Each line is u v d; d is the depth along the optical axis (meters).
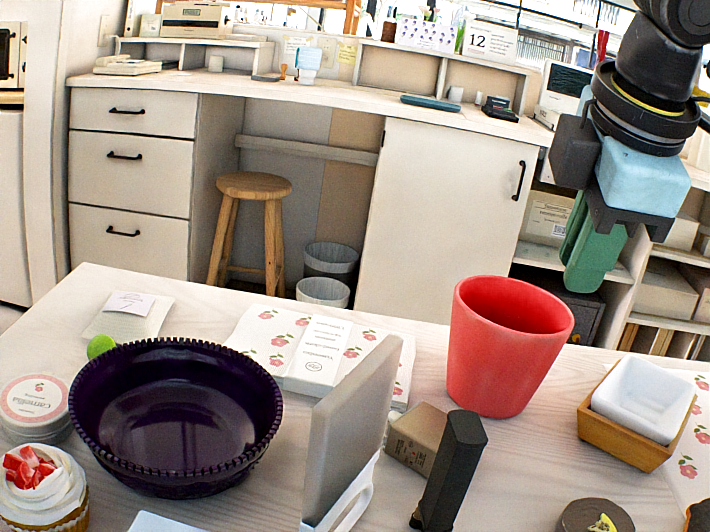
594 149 0.296
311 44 2.035
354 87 1.901
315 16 8.526
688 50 0.232
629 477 0.406
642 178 0.269
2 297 1.853
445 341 0.581
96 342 0.432
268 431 0.355
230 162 2.109
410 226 1.715
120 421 0.374
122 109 1.613
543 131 1.656
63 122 1.624
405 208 1.693
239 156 2.229
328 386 0.456
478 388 0.452
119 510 0.307
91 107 1.612
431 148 1.613
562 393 0.517
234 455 0.370
